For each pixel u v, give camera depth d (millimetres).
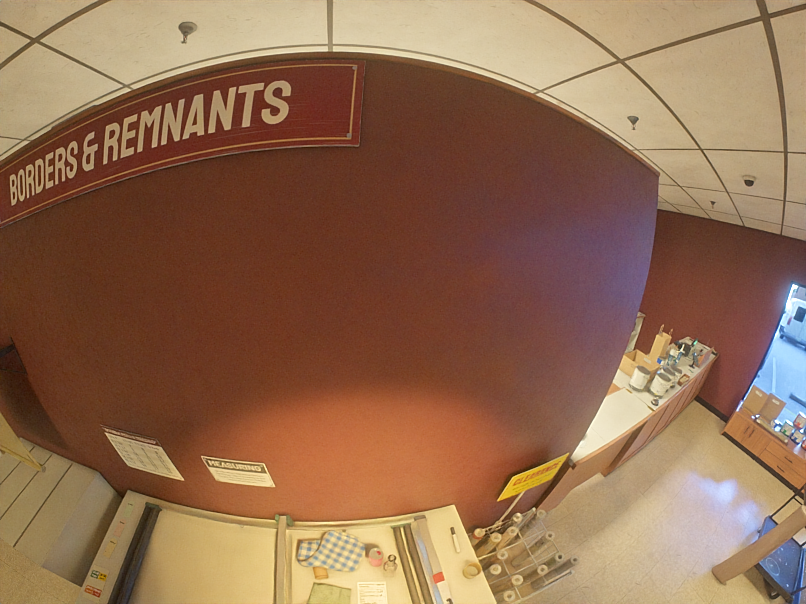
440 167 497
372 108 430
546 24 500
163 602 287
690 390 1795
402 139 464
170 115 323
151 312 468
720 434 1420
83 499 425
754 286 1299
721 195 1107
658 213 3010
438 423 738
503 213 555
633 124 920
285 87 369
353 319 576
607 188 583
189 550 540
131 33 314
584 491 1575
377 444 725
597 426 1315
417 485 855
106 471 602
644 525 999
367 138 452
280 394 607
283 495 763
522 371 736
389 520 903
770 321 1039
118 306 437
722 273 1854
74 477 476
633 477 1514
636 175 588
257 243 482
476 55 870
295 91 377
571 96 997
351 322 577
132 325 463
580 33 471
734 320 1651
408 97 432
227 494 729
